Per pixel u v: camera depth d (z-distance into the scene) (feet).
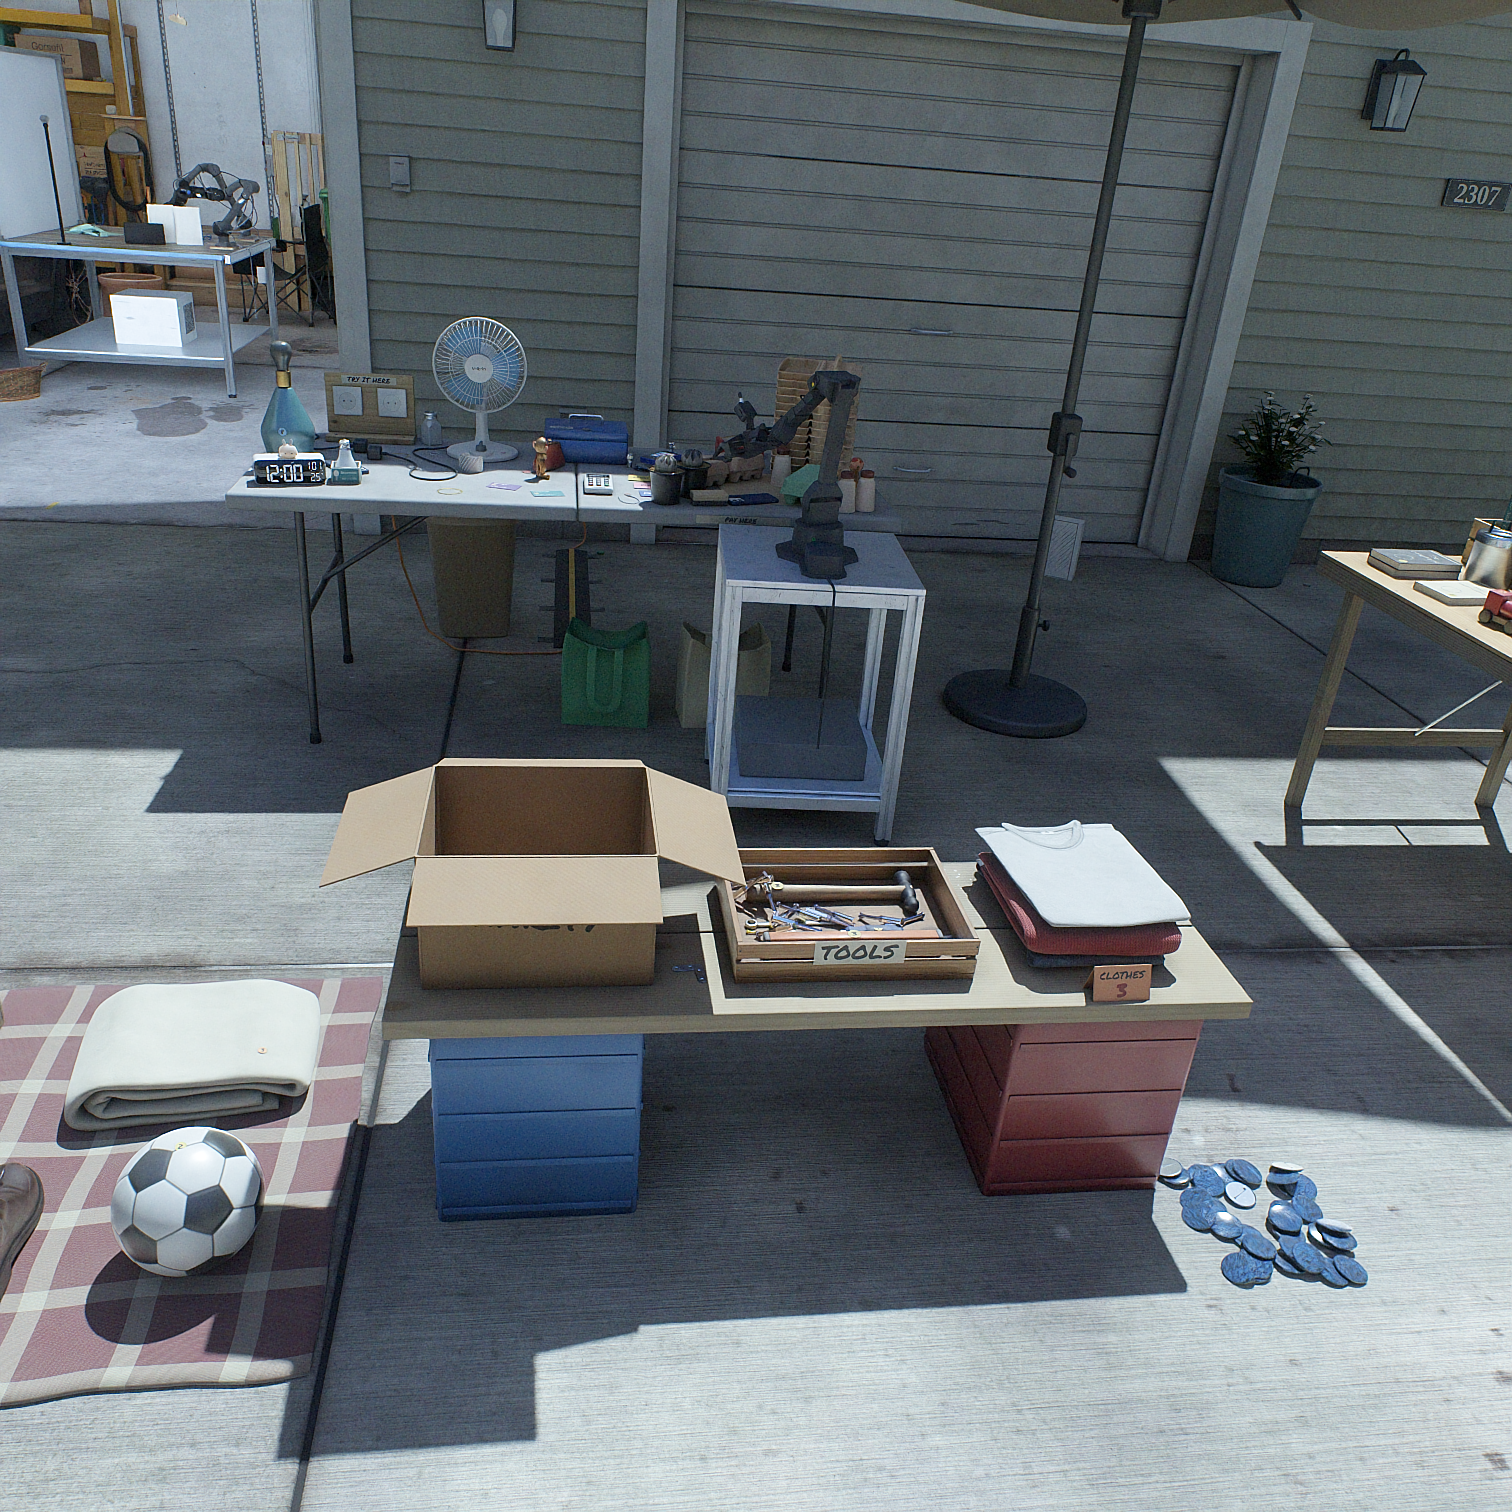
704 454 13.096
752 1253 6.757
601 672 12.439
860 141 17.086
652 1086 7.887
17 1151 6.997
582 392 17.380
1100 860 7.387
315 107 37.920
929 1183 7.315
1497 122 17.341
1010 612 16.775
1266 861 11.106
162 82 37.174
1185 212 18.065
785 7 15.962
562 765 6.960
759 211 17.315
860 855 7.454
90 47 35.660
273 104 37.793
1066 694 13.786
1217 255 18.046
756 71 16.543
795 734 10.827
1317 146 17.199
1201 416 18.581
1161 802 12.003
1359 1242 7.149
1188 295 18.604
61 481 19.039
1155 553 19.862
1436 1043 8.891
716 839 6.620
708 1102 7.793
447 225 16.231
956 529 19.775
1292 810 12.056
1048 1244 6.966
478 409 12.132
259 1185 6.339
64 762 11.112
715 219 17.299
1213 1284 6.799
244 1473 5.467
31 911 9.071
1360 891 10.751
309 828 10.404
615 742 12.302
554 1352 6.121
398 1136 7.339
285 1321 6.128
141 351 24.974
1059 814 11.623
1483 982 9.633
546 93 15.684
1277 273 17.884
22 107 24.627
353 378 12.316
